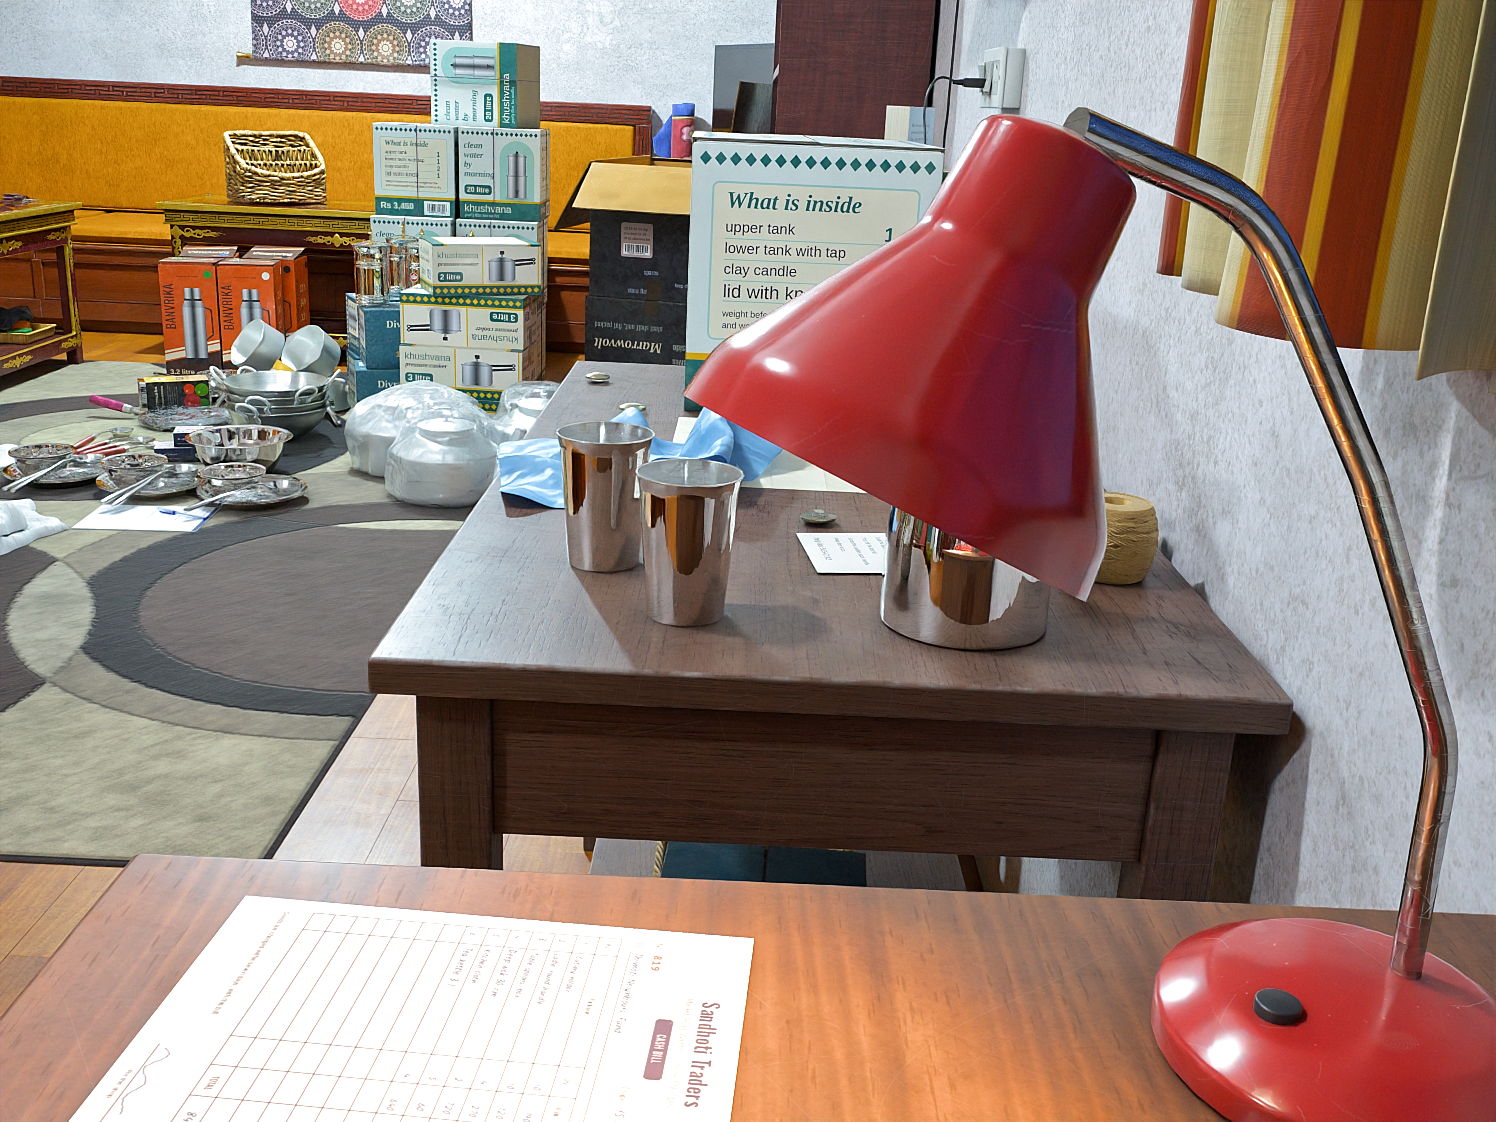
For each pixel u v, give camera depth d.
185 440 4.073
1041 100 1.898
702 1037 0.509
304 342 4.783
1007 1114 0.479
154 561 3.243
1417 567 0.786
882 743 0.961
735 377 0.332
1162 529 1.265
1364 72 0.511
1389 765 0.808
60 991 0.518
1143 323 1.357
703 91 6.519
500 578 1.071
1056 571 0.325
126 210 6.604
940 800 0.974
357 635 2.867
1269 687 0.933
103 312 6.041
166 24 6.452
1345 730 0.868
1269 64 0.541
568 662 0.919
